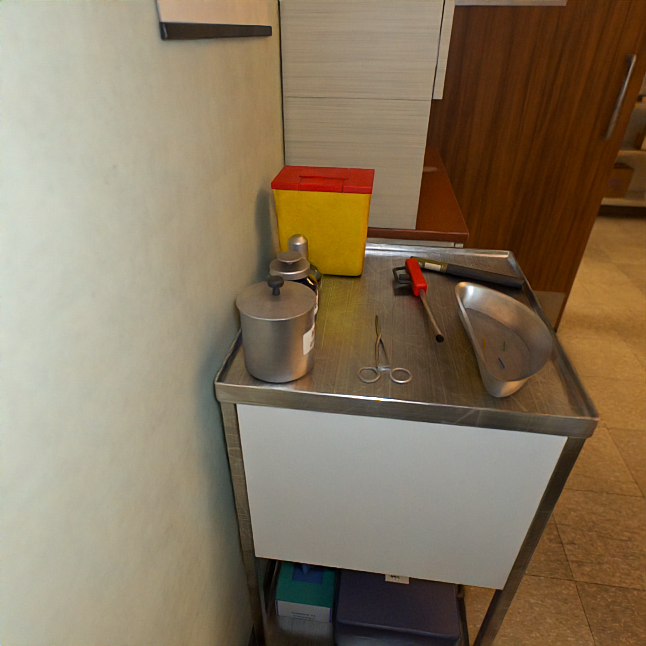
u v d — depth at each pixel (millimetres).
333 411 551
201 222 549
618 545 1307
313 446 594
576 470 1530
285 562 1052
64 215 309
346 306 732
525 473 570
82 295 335
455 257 894
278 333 529
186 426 552
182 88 471
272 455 614
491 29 1617
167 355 485
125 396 406
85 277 337
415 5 800
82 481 353
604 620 1140
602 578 1228
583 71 1648
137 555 452
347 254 794
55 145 295
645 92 3414
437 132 1820
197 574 634
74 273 324
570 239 1978
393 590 962
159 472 487
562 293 2115
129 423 417
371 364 606
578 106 1708
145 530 465
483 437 547
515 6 1574
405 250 918
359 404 539
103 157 347
